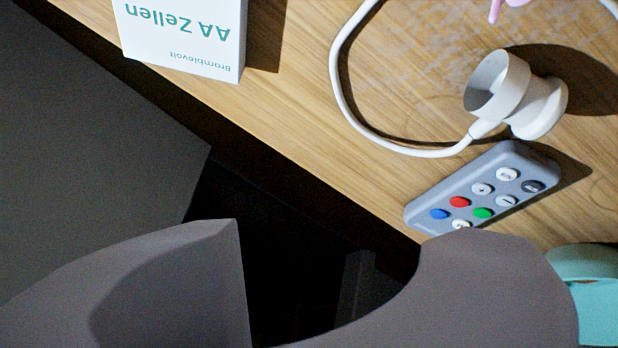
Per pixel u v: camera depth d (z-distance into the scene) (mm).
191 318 113
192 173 1752
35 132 1413
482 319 70
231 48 298
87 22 331
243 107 366
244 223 2308
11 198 1324
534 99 266
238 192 2093
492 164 335
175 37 301
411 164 378
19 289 1280
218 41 296
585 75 281
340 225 2133
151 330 100
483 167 341
